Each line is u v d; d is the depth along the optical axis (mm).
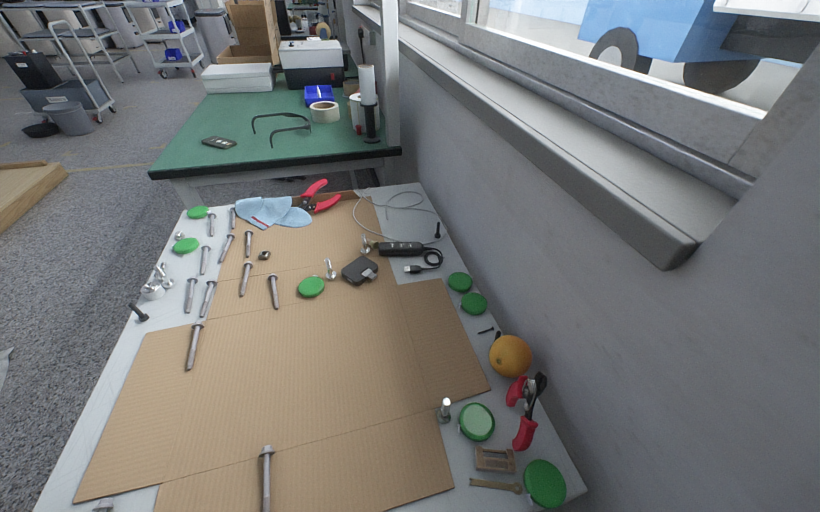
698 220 268
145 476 387
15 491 971
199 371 489
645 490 338
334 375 488
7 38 5301
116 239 1876
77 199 2191
